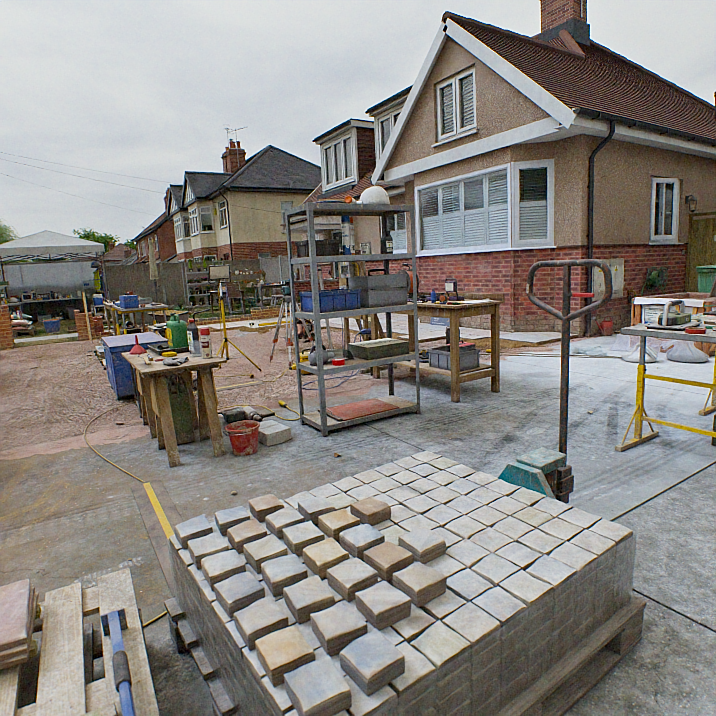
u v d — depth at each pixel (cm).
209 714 134.7
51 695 108.0
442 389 481.8
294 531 147.6
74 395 534.4
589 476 273.1
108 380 606.9
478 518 159.0
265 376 584.1
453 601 120.0
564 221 736.2
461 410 410.1
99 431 401.9
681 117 924.4
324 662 96.8
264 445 351.1
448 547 144.8
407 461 209.0
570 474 202.4
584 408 396.7
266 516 159.2
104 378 623.0
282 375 588.0
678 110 969.2
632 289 795.8
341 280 593.6
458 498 173.7
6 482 303.9
